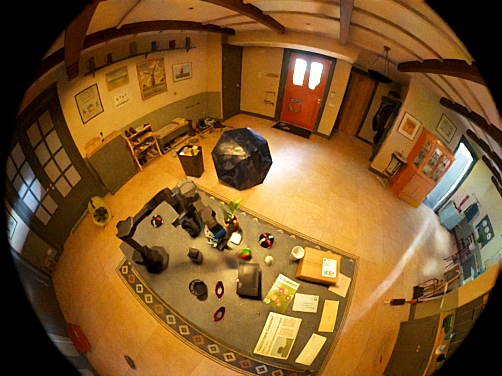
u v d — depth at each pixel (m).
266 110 4.222
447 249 1.448
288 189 2.408
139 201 1.965
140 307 0.983
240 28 1.957
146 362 0.488
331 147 3.605
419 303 0.811
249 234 1.011
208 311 0.640
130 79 1.441
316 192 2.418
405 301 0.989
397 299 1.055
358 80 3.104
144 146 2.366
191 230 0.542
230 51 2.661
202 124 3.744
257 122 4.173
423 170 1.956
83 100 0.801
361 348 0.760
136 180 2.264
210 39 2.197
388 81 1.234
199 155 2.164
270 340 0.543
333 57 2.242
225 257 0.885
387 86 2.636
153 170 2.476
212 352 0.832
